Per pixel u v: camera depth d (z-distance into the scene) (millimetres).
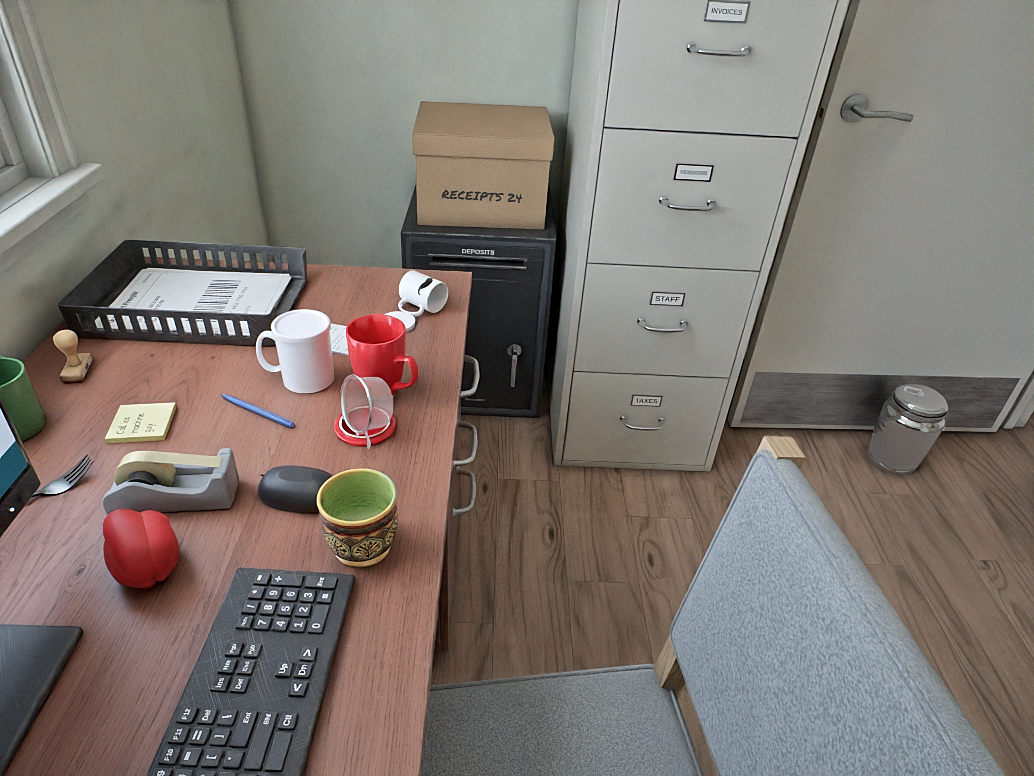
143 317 1157
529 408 2242
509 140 1790
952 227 1875
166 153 1605
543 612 1672
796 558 694
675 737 950
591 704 976
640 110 1488
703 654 862
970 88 1664
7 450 732
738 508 812
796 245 1890
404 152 2169
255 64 2020
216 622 747
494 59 2013
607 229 1647
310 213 2286
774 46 1415
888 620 599
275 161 2185
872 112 1627
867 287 1975
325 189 2238
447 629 1493
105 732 662
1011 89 1669
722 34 1402
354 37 1979
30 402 965
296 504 887
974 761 505
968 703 1541
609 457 2069
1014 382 2193
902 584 1798
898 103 1679
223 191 1945
